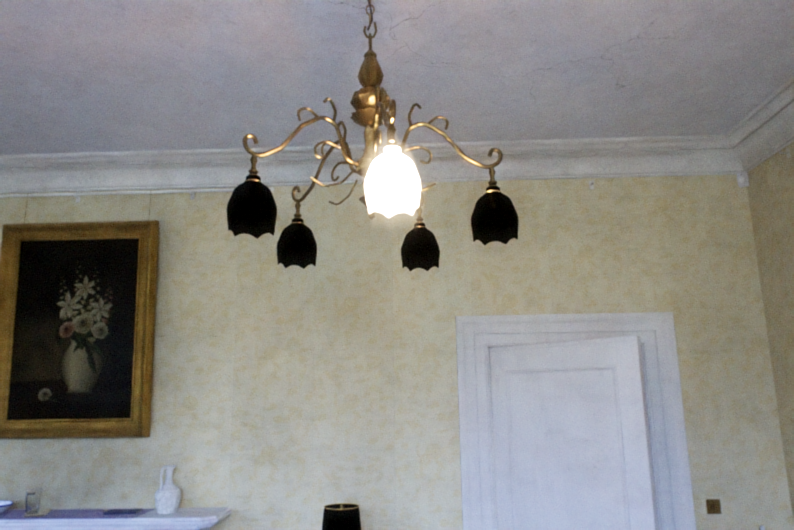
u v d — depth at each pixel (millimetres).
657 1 2735
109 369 4137
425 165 4362
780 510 3861
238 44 3018
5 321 4194
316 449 4038
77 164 4357
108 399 4107
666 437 3954
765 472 3909
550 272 4219
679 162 4314
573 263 4226
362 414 4073
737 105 3728
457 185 4370
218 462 4044
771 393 4005
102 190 4454
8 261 4255
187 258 4334
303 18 2820
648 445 3333
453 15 2814
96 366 4143
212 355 4189
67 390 4126
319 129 3976
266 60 3163
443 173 4372
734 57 3197
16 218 4441
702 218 4257
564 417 3679
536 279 4213
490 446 3983
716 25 2918
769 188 4024
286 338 4194
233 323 4228
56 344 4176
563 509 3605
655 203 4291
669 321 4082
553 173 4345
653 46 3086
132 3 2697
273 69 3249
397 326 4183
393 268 4265
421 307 4203
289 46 3041
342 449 4032
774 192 3969
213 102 3598
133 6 2717
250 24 2859
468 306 4193
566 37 2998
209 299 4268
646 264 4206
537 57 3171
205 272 4308
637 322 4106
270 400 4113
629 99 3633
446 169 4368
